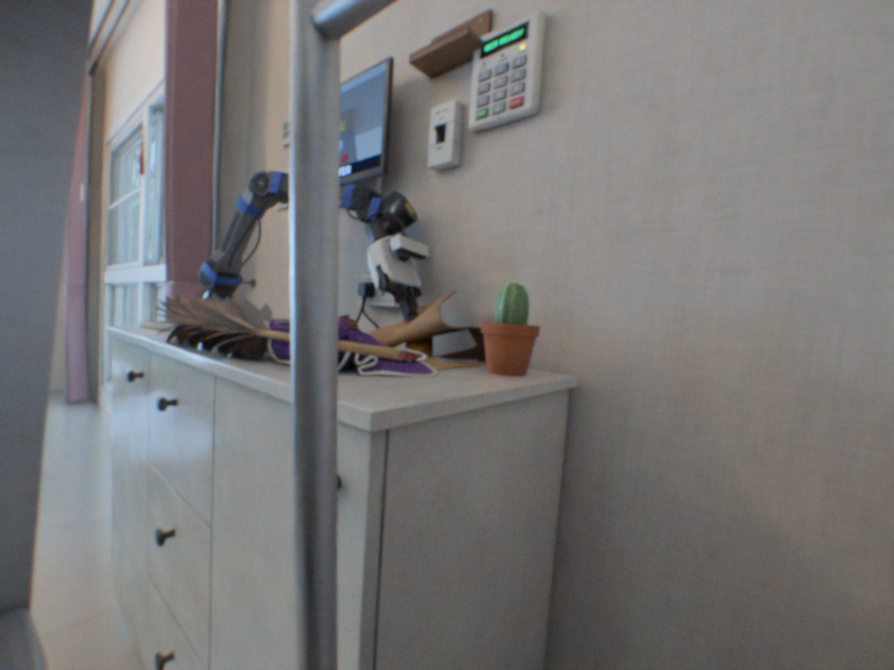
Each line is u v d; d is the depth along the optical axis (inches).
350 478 14.29
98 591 46.46
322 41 6.98
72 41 5.35
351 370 21.09
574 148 25.73
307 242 7.39
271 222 52.04
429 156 32.34
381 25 37.85
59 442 91.63
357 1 6.21
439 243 33.25
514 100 27.31
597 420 24.92
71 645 38.90
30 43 5.06
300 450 7.98
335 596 8.83
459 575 18.19
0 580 5.45
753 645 19.85
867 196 17.15
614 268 24.19
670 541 22.30
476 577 19.30
